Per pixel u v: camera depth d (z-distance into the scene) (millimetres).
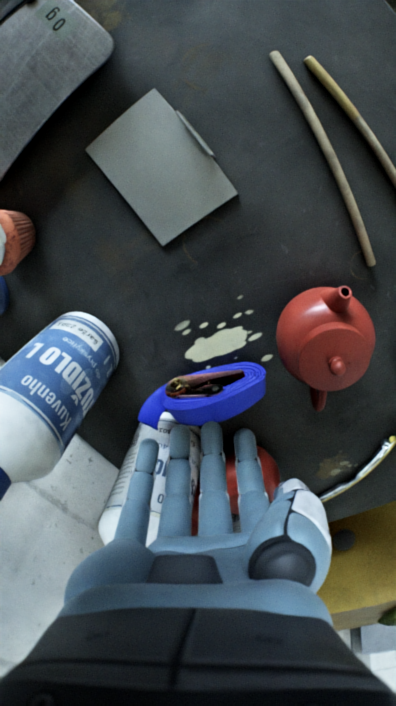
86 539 389
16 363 239
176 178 243
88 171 249
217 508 142
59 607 290
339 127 197
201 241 276
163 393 345
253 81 187
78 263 305
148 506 139
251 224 260
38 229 287
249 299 301
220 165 234
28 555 303
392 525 743
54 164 246
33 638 234
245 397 298
